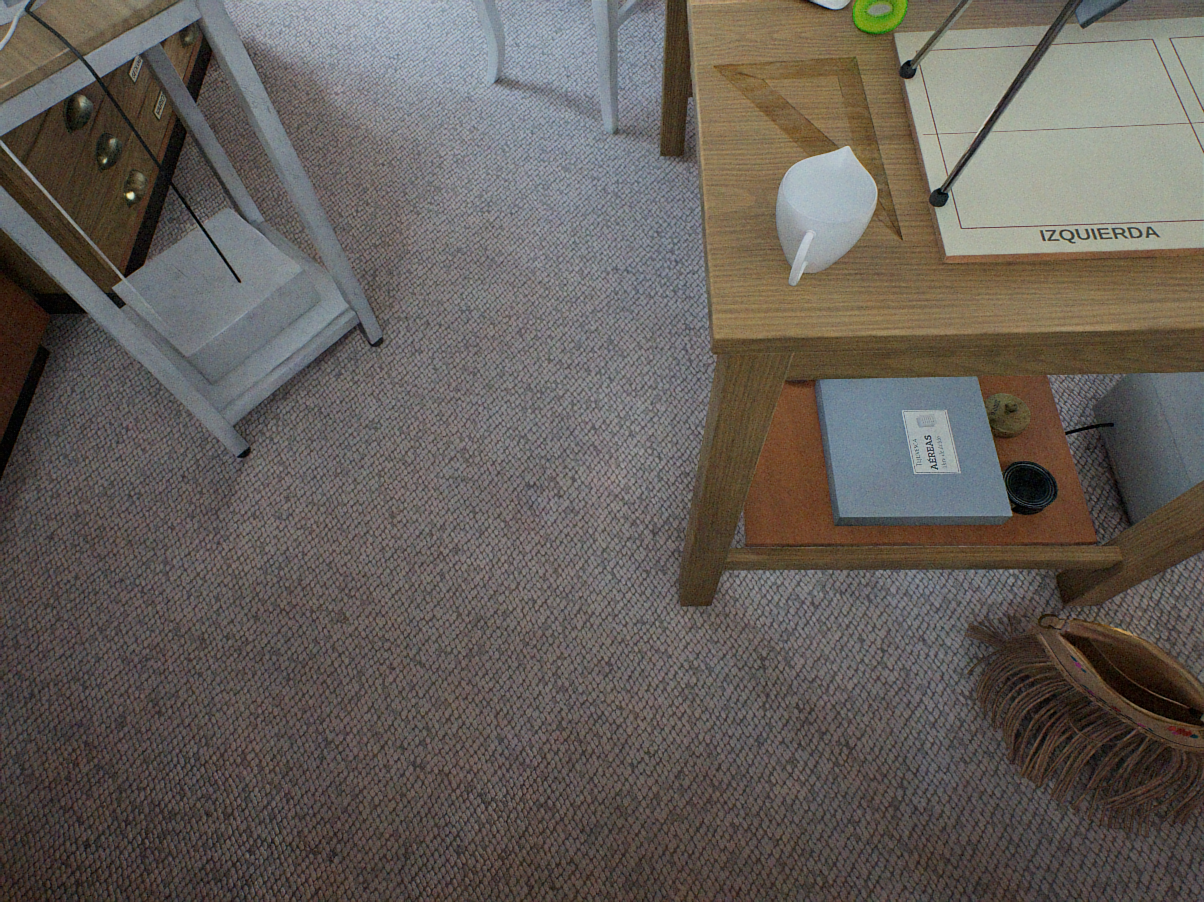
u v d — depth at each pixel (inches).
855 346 28.00
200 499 64.61
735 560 52.08
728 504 41.72
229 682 57.87
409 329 71.60
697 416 66.50
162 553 62.60
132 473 65.90
